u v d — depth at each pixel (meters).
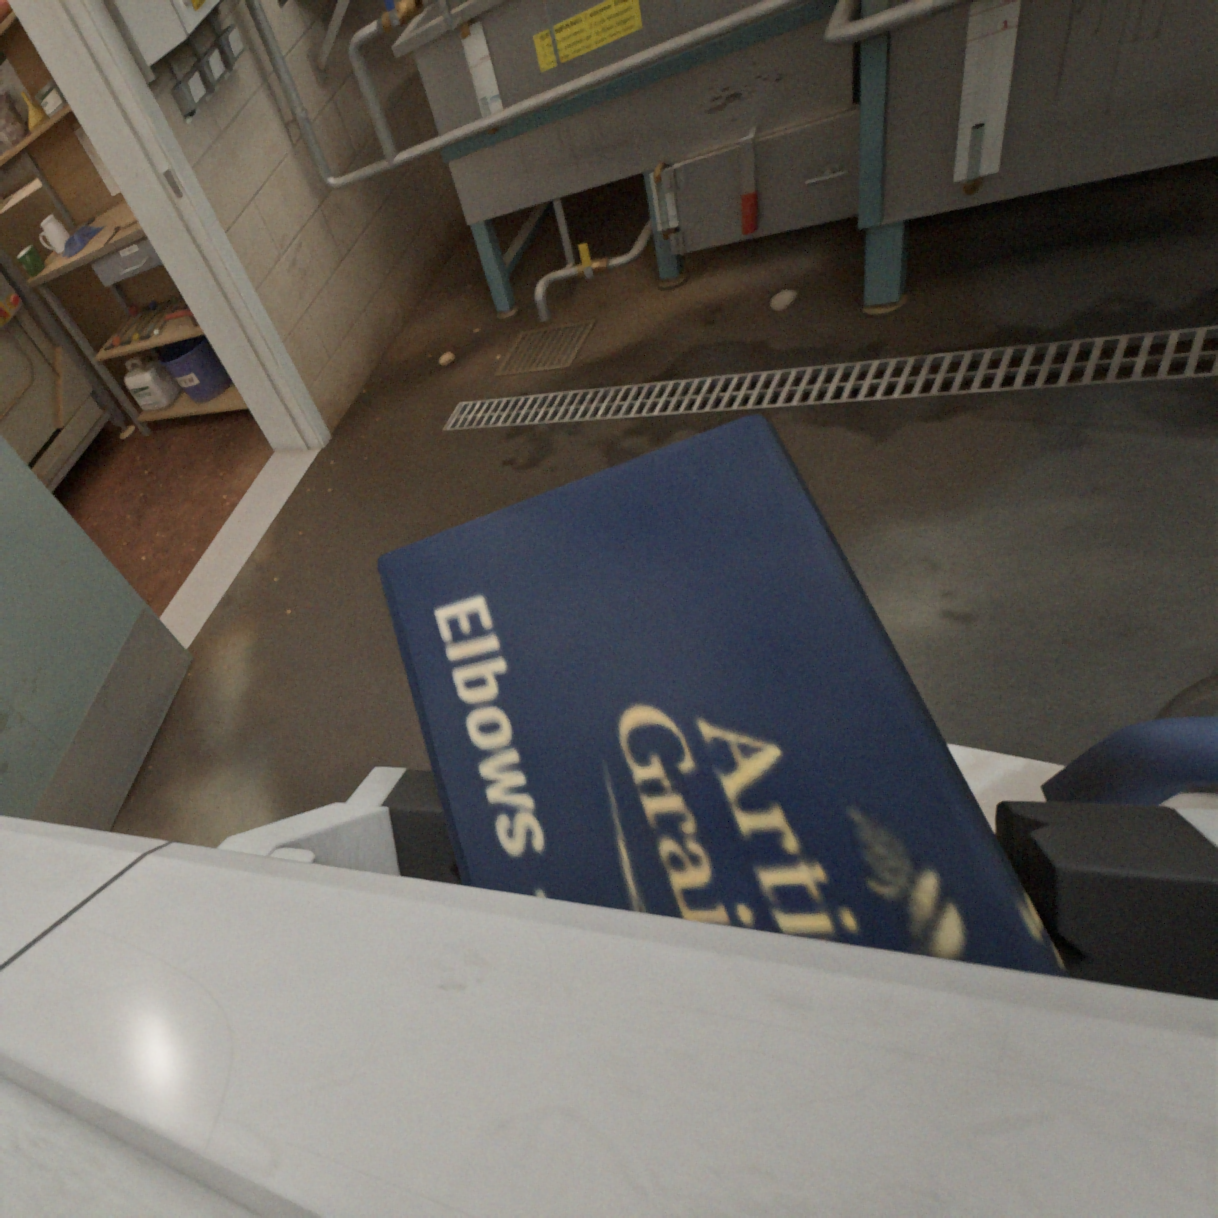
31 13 1.768
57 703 1.839
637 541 0.082
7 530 1.714
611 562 0.083
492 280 2.188
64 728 1.858
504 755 0.087
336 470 2.331
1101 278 1.298
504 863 0.085
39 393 3.238
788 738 0.070
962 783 0.063
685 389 1.719
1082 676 1.014
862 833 0.066
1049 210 1.427
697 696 0.076
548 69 1.693
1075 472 1.155
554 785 0.083
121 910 0.074
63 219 2.995
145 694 2.058
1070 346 1.272
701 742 0.075
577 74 1.669
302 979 0.058
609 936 0.054
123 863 0.084
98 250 2.481
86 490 3.408
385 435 2.284
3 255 2.961
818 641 0.070
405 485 2.091
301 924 0.064
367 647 1.824
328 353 2.384
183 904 0.072
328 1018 0.053
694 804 0.074
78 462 3.668
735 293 1.776
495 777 0.088
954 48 1.169
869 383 1.443
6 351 3.109
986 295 1.404
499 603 0.091
